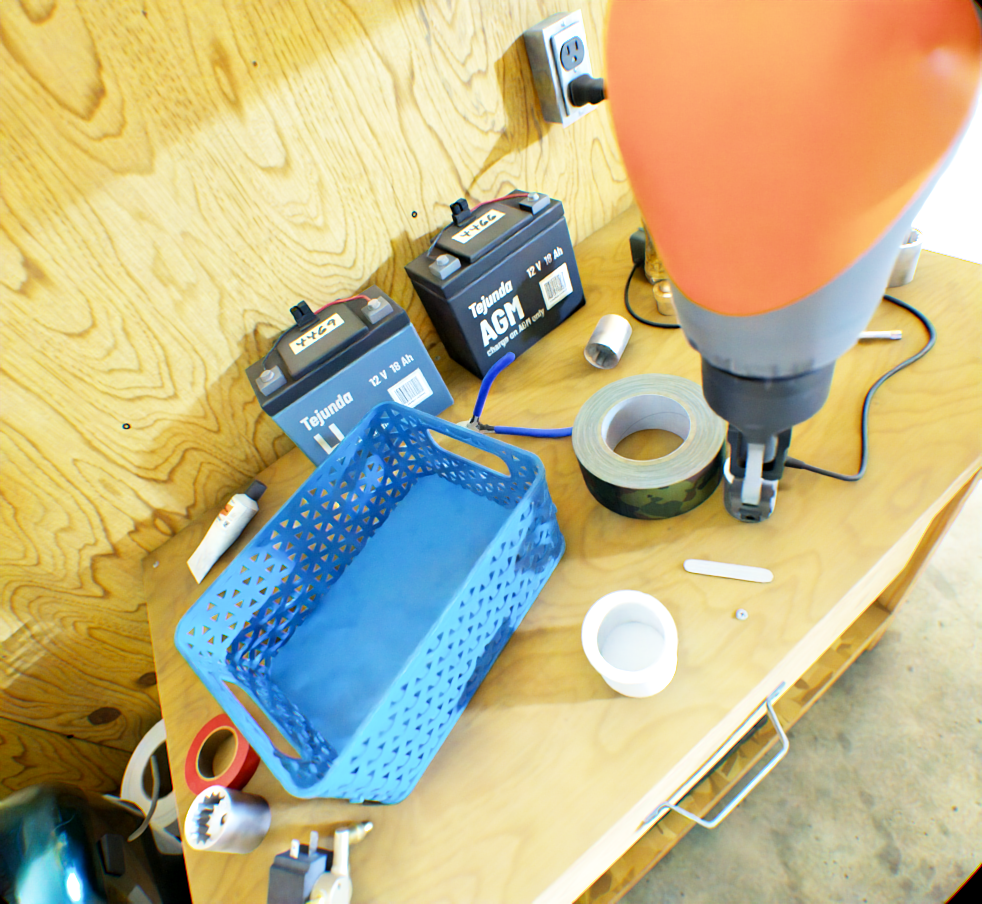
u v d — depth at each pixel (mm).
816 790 972
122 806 553
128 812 554
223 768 447
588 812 344
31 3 375
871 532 394
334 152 547
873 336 499
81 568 624
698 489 439
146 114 450
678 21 161
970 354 458
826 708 1048
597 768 358
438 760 395
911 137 164
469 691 415
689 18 158
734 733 441
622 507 463
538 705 397
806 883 895
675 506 446
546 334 669
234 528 608
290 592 489
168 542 662
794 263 204
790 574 396
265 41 468
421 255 607
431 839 363
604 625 393
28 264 457
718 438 434
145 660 743
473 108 601
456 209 591
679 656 386
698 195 197
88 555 621
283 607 488
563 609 439
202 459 640
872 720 1010
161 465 615
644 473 437
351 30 499
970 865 815
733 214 194
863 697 1038
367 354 549
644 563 440
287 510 464
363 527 536
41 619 628
